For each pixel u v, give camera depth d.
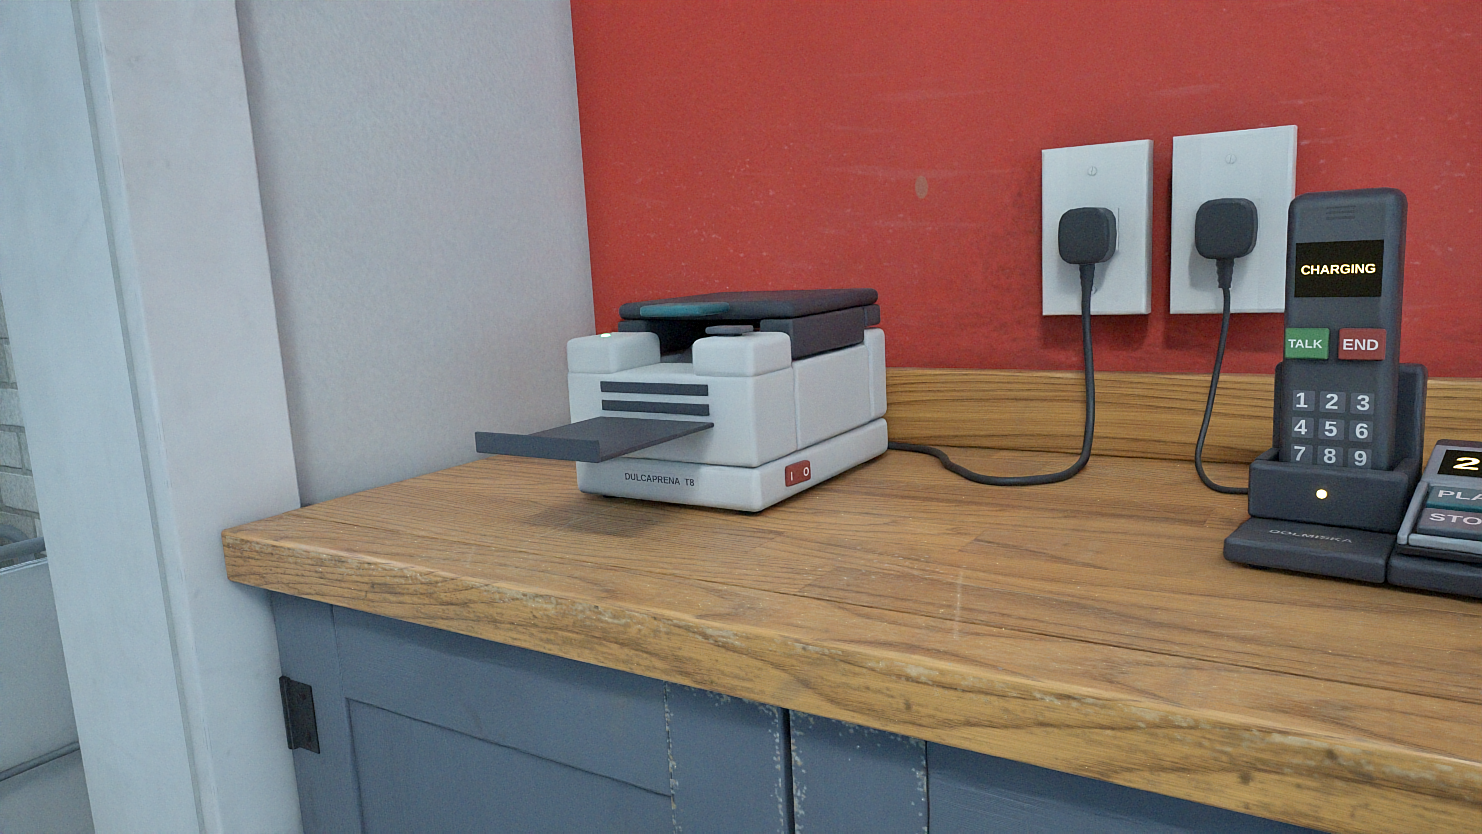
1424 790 0.309
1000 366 0.779
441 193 0.826
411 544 0.598
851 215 0.825
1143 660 0.383
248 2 0.682
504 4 0.874
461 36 0.836
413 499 0.714
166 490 0.635
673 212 0.920
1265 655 0.381
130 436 0.640
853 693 0.415
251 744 0.689
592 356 0.655
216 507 0.661
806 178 0.841
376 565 0.574
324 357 0.743
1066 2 0.709
